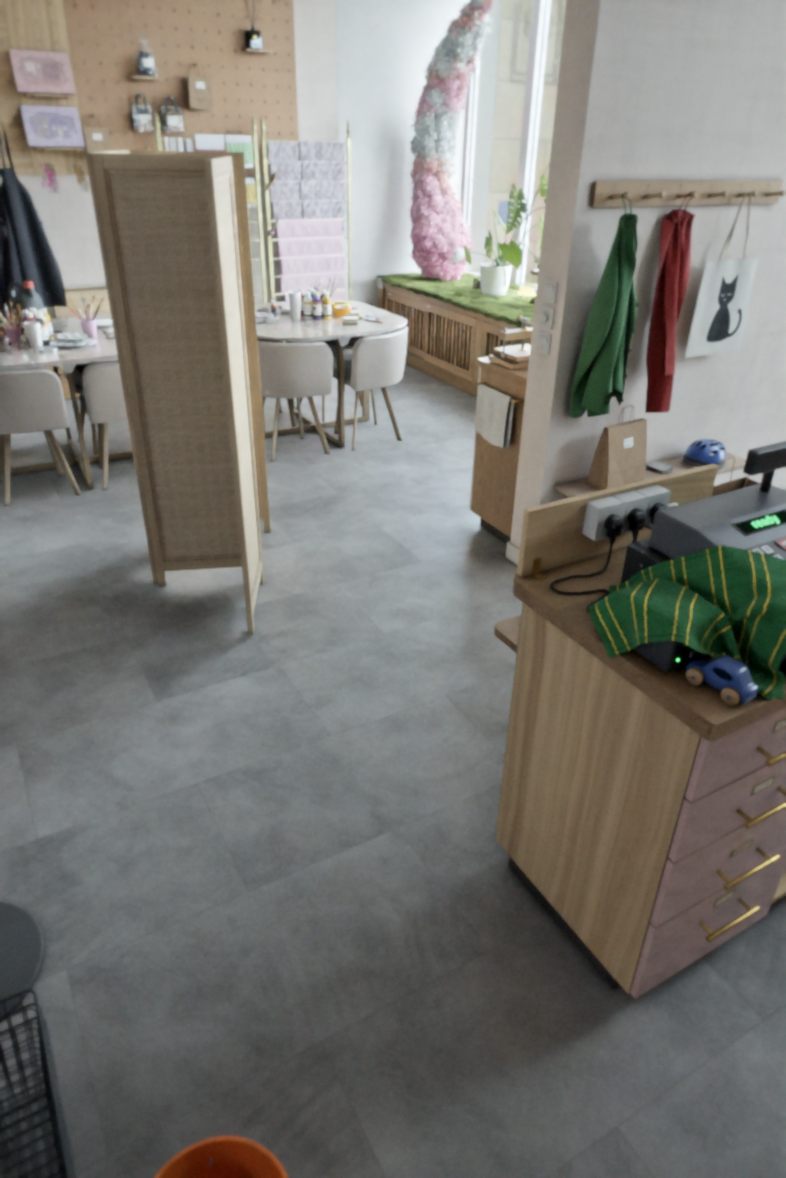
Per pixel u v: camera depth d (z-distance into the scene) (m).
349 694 2.869
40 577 3.548
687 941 1.782
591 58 2.686
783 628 1.413
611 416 3.497
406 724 2.732
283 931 2.015
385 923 2.043
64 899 2.081
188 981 1.891
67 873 2.153
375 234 6.909
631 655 1.518
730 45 2.936
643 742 1.544
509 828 2.096
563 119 2.861
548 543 1.769
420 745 2.640
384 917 2.059
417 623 3.296
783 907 2.117
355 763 2.557
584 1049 1.774
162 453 3.212
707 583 1.536
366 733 2.686
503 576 3.666
